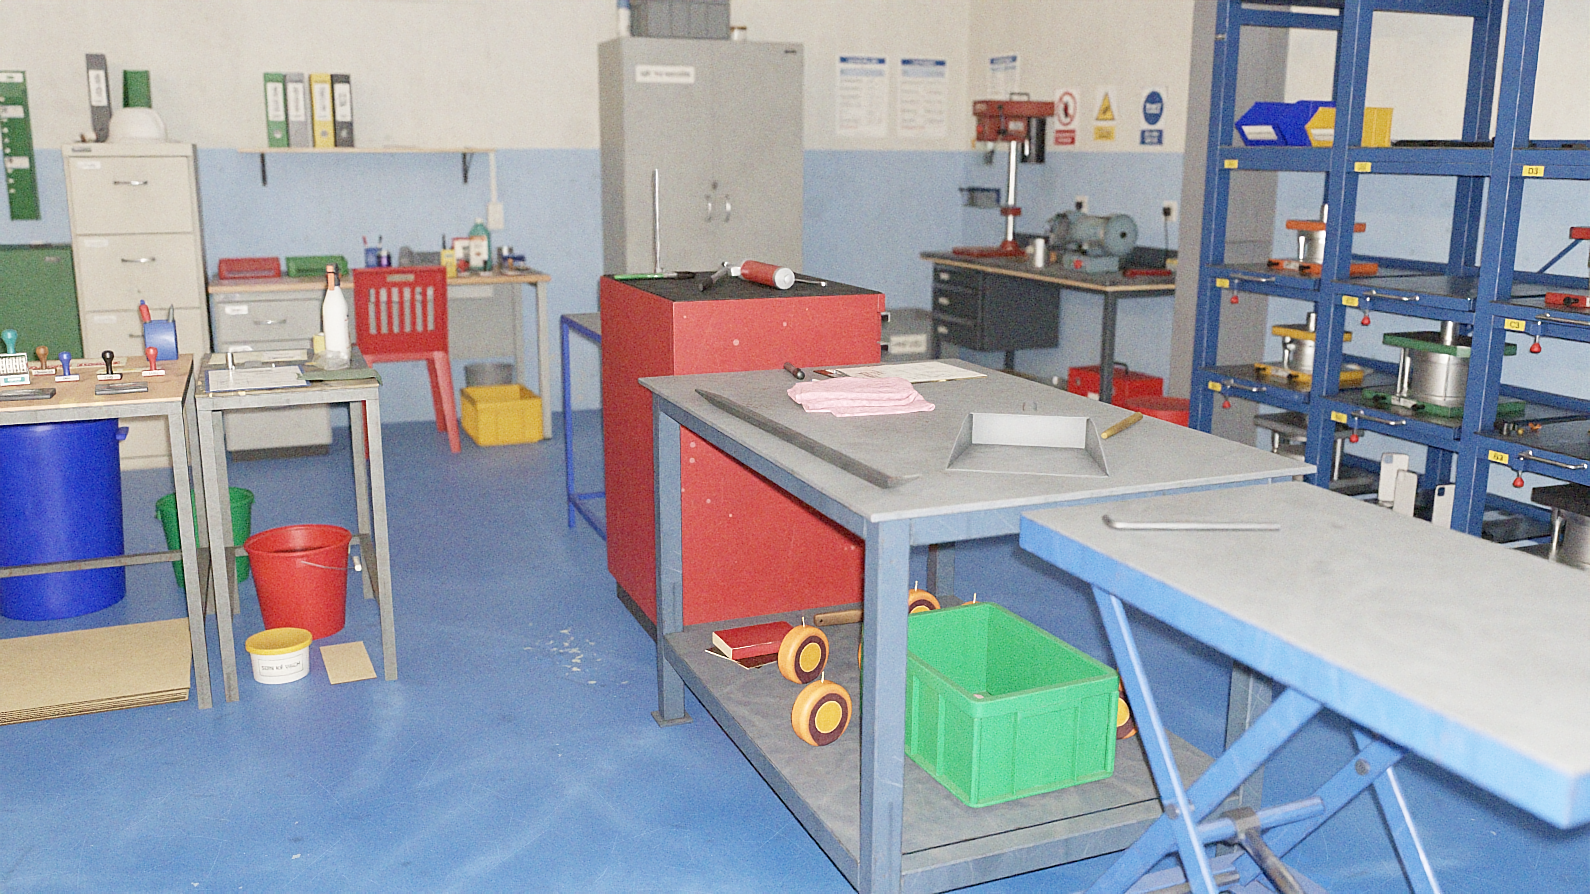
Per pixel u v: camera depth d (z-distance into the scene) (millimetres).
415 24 5995
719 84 6137
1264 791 2705
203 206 5815
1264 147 4233
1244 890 2056
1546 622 1402
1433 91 4313
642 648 3475
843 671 2762
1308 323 4394
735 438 2319
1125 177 5893
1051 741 2218
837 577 3365
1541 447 3355
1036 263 5799
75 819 2554
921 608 2906
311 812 2597
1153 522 1745
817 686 2392
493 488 5105
